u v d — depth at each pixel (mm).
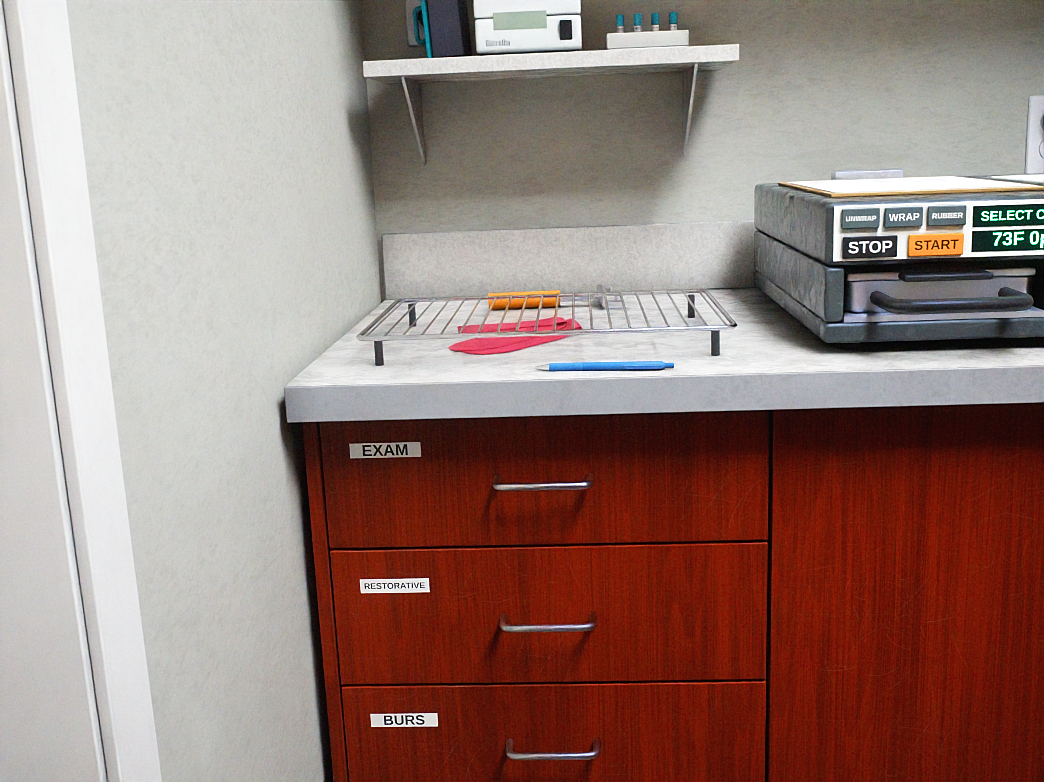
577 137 1637
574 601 1178
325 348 1326
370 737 1226
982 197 1104
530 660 1196
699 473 1140
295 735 1140
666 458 1138
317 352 1285
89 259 666
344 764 1236
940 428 1117
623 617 1179
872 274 1137
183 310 853
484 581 1178
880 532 1144
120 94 744
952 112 1601
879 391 1068
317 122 1316
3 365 627
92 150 699
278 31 1151
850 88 1601
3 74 591
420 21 1583
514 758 1186
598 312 1483
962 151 1613
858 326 1133
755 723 1199
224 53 970
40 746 680
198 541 872
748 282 1653
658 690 1196
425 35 1487
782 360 1127
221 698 915
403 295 1684
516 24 1438
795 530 1148
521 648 1193
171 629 809
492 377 1103
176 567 823
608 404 1085
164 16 829
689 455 1136
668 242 1646
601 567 1168
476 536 1168
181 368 846
